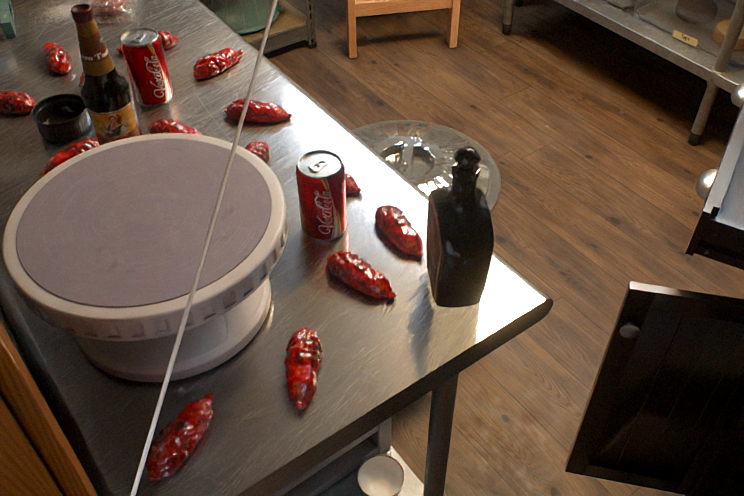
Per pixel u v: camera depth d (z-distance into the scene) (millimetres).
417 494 1502
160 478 791
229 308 798
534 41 3213
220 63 1359
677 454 1500
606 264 2267
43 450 545
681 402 1383
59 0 1571
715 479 1449
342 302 976
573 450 1554
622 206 2456
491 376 1973
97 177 903
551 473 1776
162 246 819
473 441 1836
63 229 838
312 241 1058
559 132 2747
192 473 803
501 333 957
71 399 870
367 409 860
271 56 3123
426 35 3250
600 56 3125
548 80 2996
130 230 837
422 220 1090
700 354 1283
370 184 1148
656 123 2786
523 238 2348
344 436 857
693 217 2418
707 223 1152
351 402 867
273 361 908
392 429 1859
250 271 797
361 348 922
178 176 905
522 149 2675
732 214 1246
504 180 2551
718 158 2637
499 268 1021
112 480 798
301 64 3080
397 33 3262
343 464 1513
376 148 1798
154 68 1245
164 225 843
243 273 792
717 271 2247
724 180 1185
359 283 978
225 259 805
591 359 2014
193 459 815
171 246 819
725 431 1402
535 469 1784
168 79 1284
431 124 1945
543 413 1893
